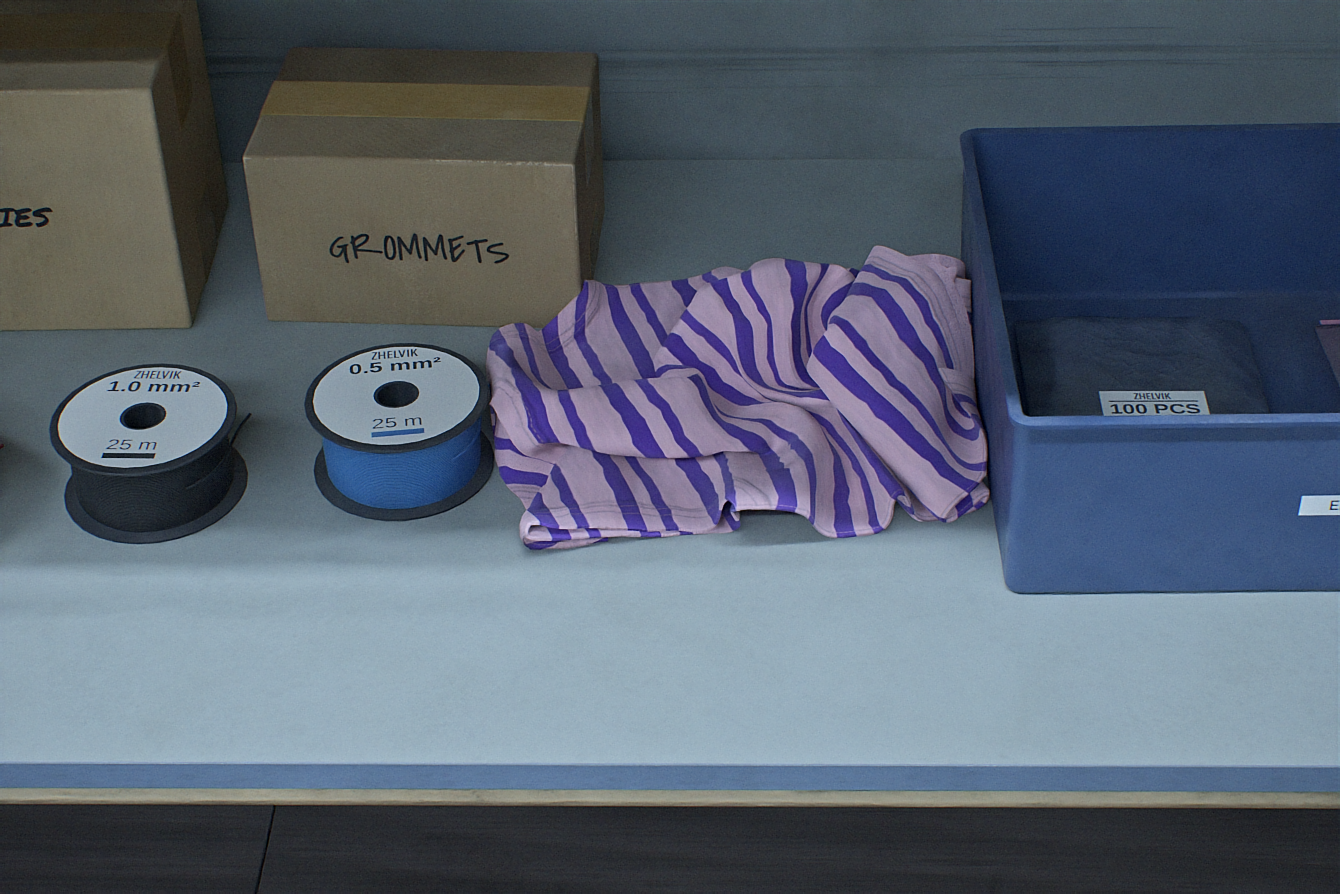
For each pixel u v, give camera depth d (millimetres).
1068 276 1469
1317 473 1204
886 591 1265
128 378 1349
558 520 1289
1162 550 1238
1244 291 1474
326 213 1427
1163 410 1343
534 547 1295
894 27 1599
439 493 1326
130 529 1313
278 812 1420
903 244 1536
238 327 1477
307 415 1318
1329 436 1189
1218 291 1474
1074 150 1417
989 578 1271
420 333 1467
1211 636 1231
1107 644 1228
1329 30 1592
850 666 1219
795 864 1378
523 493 1327
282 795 1196
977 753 1167
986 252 1307
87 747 1184
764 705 1197
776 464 1326
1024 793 1182
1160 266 1464
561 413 1325
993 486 1305
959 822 1402
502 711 1198
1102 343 1399
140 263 1445
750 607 1257
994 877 1367
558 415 1324
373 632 1248
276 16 1605
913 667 1217
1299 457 1198
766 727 1185
